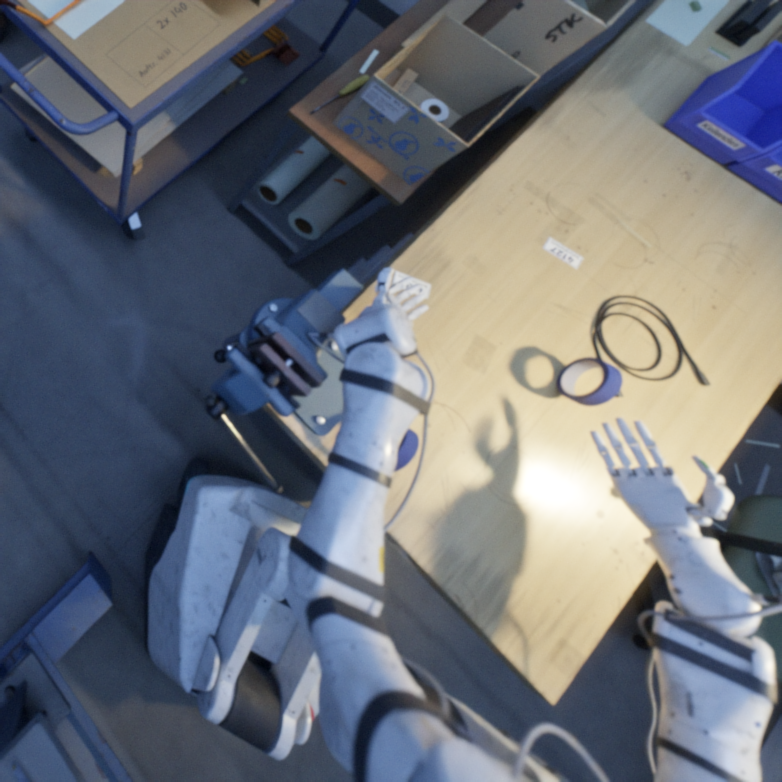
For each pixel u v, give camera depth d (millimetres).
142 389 1744
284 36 1866
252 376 747
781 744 1195
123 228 1913
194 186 2005
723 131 1010
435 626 1490
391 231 1918
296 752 1399
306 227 1748
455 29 1121
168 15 1142
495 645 788
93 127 1034
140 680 1464
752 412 892
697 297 965
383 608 1508
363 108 1147
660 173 1055
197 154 1729
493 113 1055
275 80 1824
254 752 1402
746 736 570
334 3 2304
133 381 1754
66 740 1161
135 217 1748
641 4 1526
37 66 1773
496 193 1050
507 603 806
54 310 1847
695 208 1027
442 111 1225
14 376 1770
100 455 1675
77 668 1478
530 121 1139
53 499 1633
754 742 569
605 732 1396
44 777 795
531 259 999
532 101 1846
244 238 1924
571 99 1123
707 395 904
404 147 1128
